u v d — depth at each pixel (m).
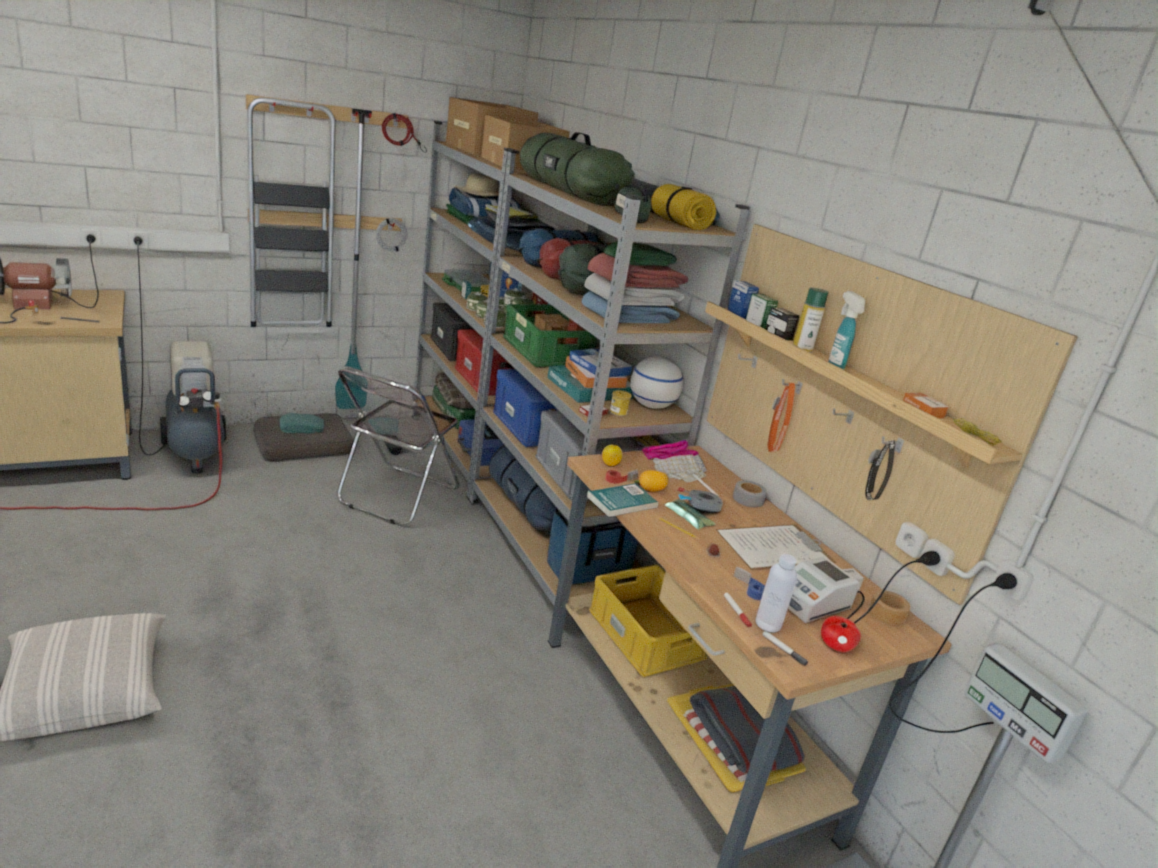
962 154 2.071
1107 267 1.770
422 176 4.416
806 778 2.469
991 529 2.038
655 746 2.784
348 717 2.695
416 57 4.138
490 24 4.232
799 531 2.623
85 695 2.427
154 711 2.595
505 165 3.466
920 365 2.200
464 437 4.388
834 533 2.552
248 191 3.972
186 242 3.985
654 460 2.949
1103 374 1.773
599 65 3.703
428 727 2.708
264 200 3.997
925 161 2.171
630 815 2.504
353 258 4.439
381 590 3.355
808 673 1.962
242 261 4.184
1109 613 1.809
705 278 3.077
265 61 3.840
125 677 2.502
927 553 2.154
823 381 2.529
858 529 2.435
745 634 2.069
